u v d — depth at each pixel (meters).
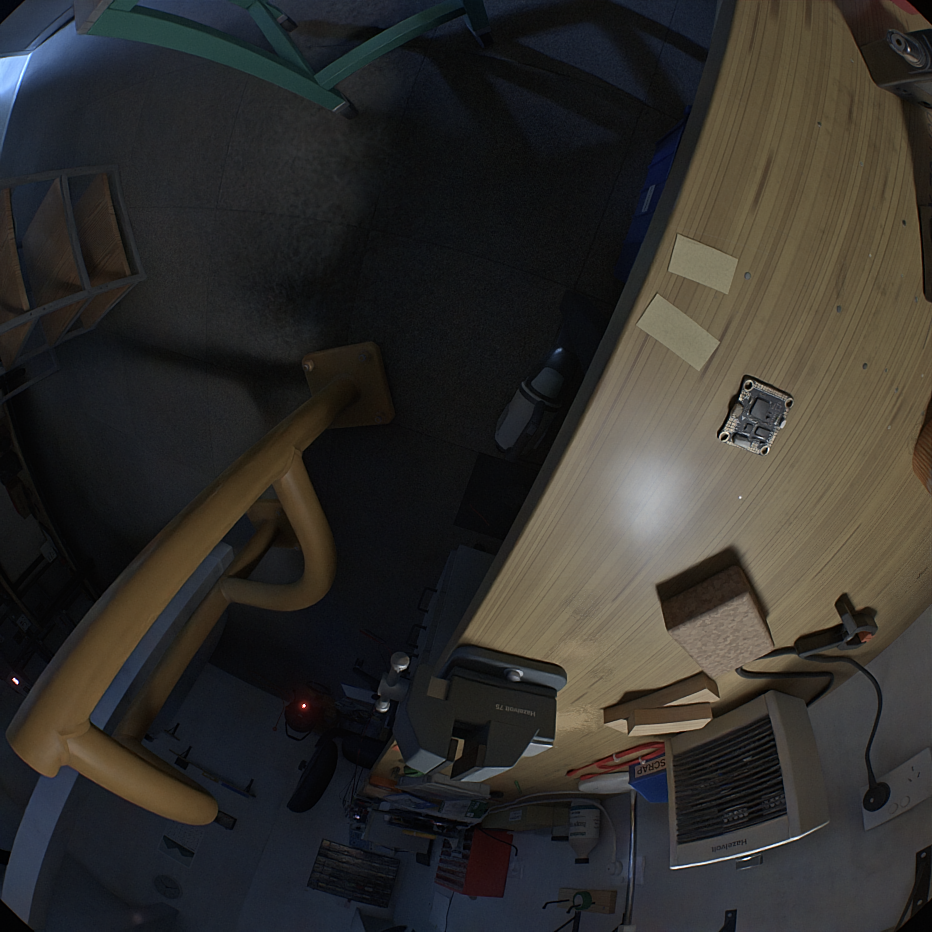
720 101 0.092
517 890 0.694
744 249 0.128
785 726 0.255
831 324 0.132
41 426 1.492
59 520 2.108
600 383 0.177
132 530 1.748
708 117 0.099
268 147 0.694
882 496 0.170
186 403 1.168
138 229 0.828
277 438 0.699
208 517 0.507
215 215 0.804
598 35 0.454
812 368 0.147
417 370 0.983
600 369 0.179
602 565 0.237
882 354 0.128
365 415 1.039
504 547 0.266
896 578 0.204
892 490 0.166
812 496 0.184
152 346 1.062
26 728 0.147
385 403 1.010
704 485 0.195
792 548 0.207
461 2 0.338
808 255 0.119
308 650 1.969
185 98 0.582
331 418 0.873
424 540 1.302
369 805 1.166
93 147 0.627
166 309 0.979
